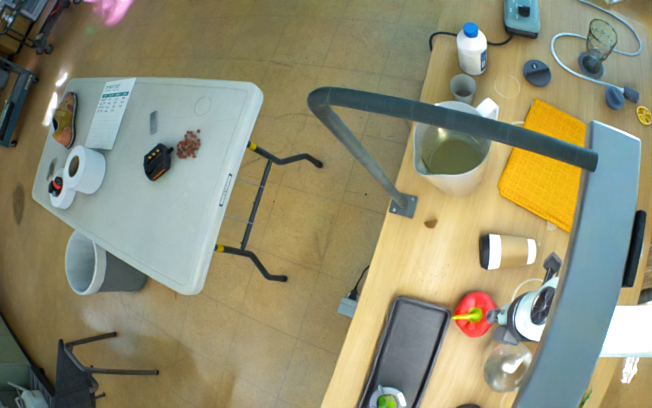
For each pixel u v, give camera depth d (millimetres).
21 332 2530
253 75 1970
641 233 213
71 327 2202
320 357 1597
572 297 231
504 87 750
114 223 1141
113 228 1139
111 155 1206
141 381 1903
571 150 234
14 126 2978
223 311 1787
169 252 1036
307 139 1792
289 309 1680
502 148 734
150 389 1872
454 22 812
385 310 759
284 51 1933
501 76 756
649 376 1051
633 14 1298
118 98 1255
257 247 1782
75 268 1746
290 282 1700
